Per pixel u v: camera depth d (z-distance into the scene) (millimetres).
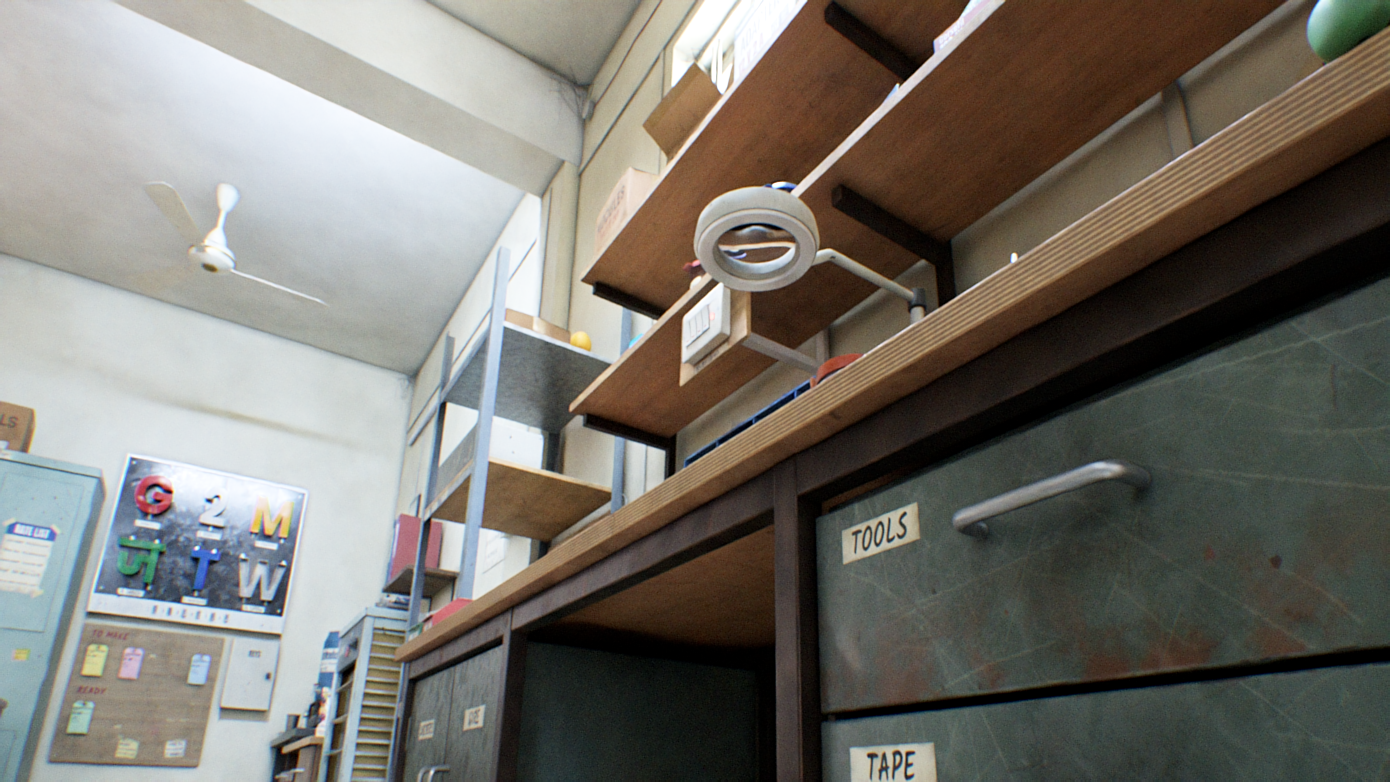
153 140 3971
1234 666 414
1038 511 523
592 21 3319
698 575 1139
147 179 4225
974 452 579
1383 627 359
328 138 3937
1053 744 484
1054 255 494
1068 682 484
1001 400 548
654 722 1480
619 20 3312
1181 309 450
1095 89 1109
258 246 4723
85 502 4369
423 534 2665
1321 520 387
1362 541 372
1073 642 485
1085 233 477
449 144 3398
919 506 614
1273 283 420
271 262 4862
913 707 671
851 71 1545
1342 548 378
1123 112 1145
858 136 1202
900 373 599
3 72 3612
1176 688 430
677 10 2867
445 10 3286
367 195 4304
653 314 2273
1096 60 1066
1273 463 410
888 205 1330
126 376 5047
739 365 1824
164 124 3875
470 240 4634
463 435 4457
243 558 5124
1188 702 423
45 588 4177
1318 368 400
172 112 3806
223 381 5366
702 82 1787
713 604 1302
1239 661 407
